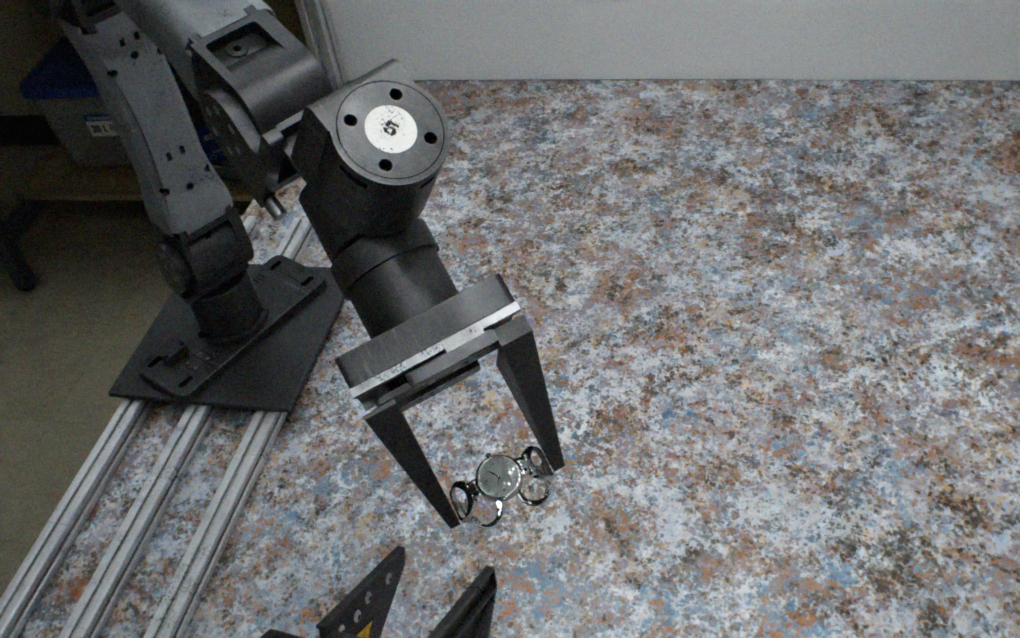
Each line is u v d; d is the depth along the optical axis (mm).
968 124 1100
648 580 751
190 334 963
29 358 2381
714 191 1073
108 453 887
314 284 992
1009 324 884
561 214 1079
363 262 548
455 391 914
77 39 723
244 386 916
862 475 792
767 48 1186
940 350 873
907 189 1034
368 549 803
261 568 803
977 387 839
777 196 1053
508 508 814
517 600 753
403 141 494
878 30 1141
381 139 491
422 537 805
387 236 549
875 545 746
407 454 547
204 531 812
